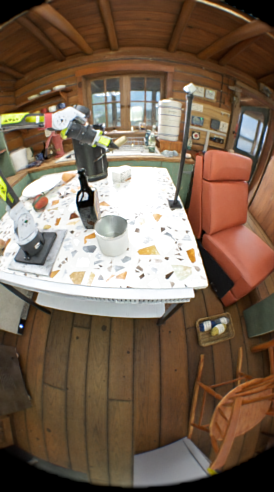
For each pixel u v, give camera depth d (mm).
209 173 918
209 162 874
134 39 462
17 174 1151
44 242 451
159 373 735
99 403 539
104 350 871
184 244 482
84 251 463
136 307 924
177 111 996
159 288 377
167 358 820
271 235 1582
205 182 1001
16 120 186
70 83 889
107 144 377
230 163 867
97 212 481
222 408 264
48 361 736
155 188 754
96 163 749
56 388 575
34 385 536
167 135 1197
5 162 1004
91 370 743
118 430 351
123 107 1293
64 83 868
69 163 1175
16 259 398
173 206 617
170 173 1277
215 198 990
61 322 1002
